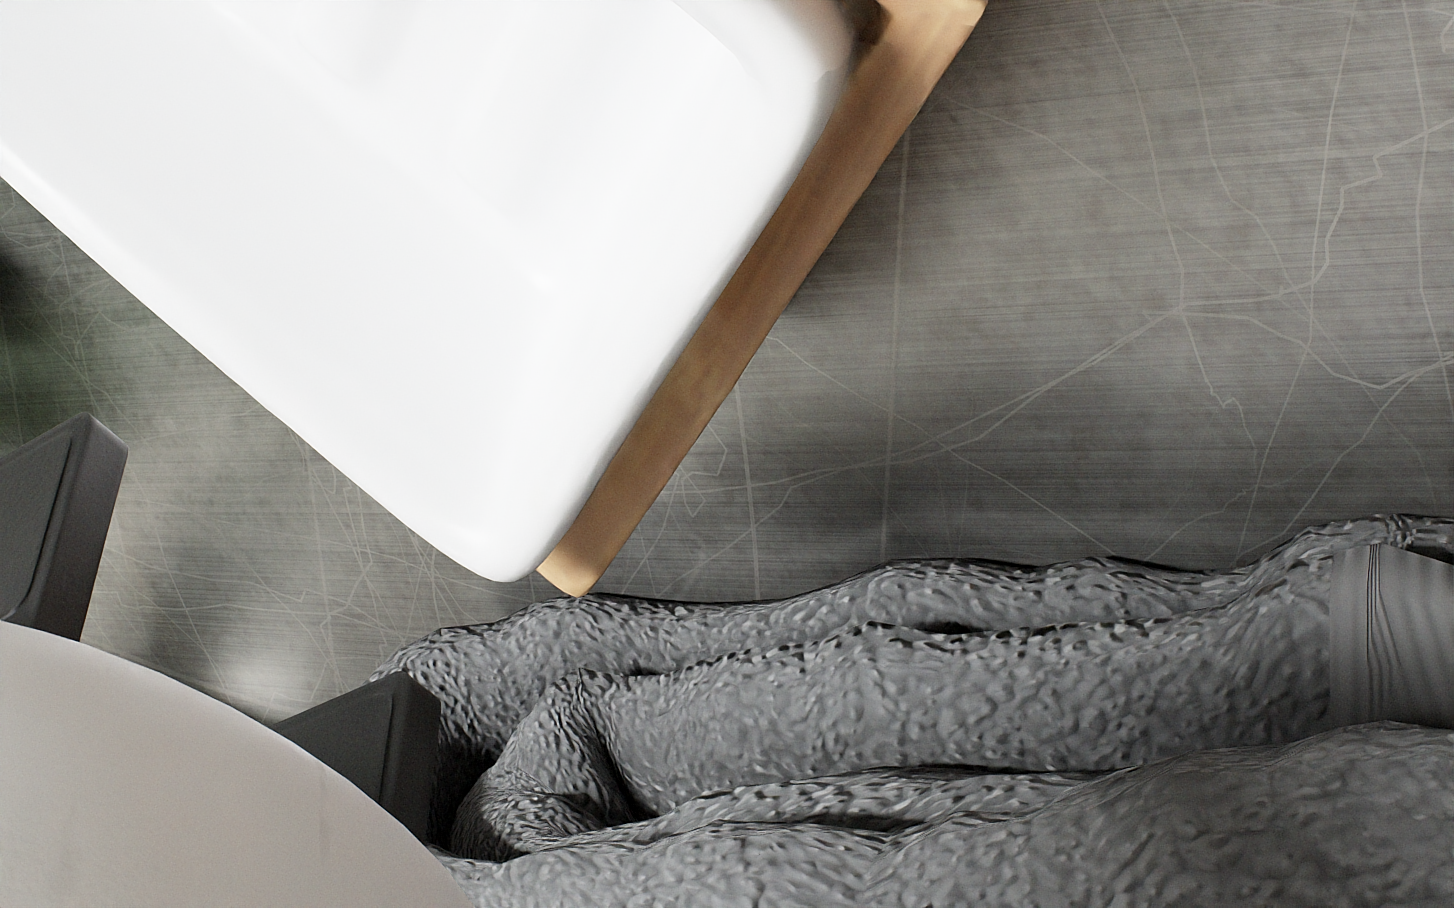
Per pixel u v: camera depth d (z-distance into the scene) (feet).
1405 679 0.770
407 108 0.860
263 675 1.247
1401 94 0.732
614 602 1.043
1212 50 0.759
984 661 0.868
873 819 0.850
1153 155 0.793
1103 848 0.752
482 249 0.869
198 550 1.216
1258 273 0.796
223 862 0.456
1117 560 0.887
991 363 0.878
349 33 0.841
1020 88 0.806
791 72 0.653
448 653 1.079
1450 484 0.800
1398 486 0.812
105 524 0.536
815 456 0.951
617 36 0.786
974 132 0.826
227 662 1.259
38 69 0.862
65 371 1.194
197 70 0.872
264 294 0.852
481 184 0.849
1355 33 0.729
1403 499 0.814
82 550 0.525
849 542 0.967
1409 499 0.813
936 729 0.877
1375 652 0.774
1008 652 0.865
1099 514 0.890
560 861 0.868
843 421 0.933
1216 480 0.853
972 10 0.661
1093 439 0.873
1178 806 0.735
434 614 1.139
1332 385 0.805
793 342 0.924
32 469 0.547
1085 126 0.801
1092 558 0.891
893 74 0.685
